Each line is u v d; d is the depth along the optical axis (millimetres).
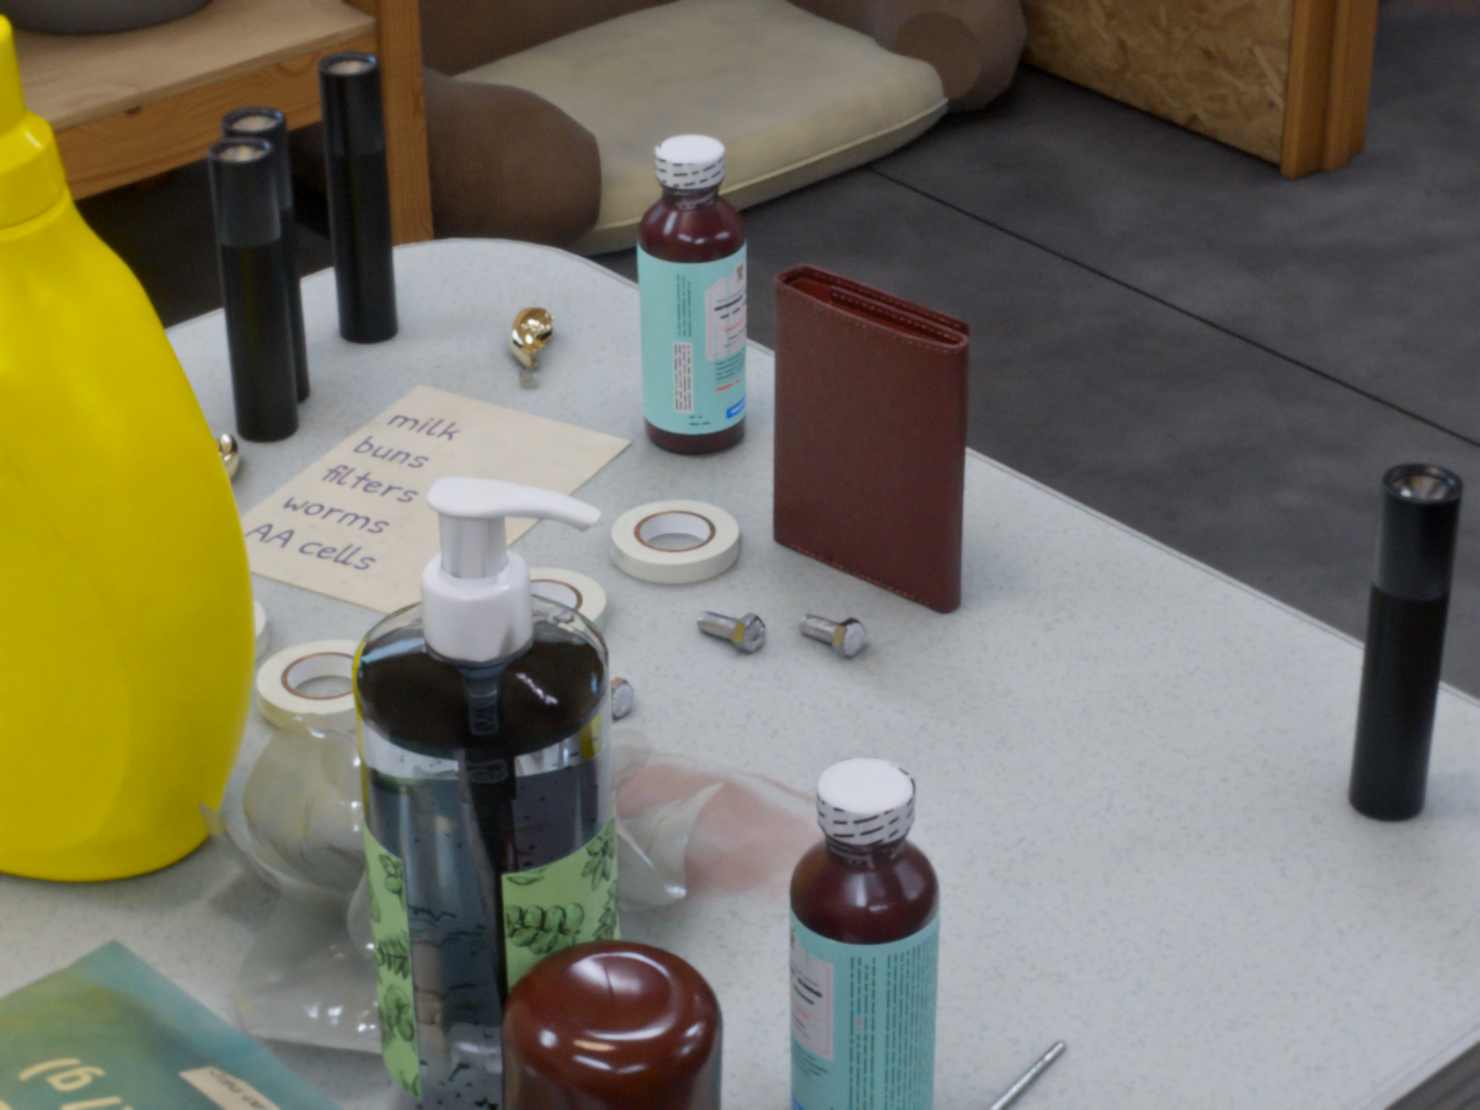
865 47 3359
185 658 984
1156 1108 934
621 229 3087
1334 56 3199
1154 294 3030
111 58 2719
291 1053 958
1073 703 1113
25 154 931
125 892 1026
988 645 1145
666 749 1092
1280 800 1063
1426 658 1021
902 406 1130
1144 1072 947
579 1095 799
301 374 1298
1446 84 3449
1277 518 2676
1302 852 1039
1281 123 3235
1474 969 987
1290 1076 945
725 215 1222
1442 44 3544
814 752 1089
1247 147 3282
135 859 1022
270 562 1196
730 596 1175
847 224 3165
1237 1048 956
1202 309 3003
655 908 1017
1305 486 2721
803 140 3196
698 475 1250
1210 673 1129
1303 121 3215
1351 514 2681
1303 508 2690
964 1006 974
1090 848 1042
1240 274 3064
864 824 853
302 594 1178
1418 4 3645
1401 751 1038
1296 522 2670
